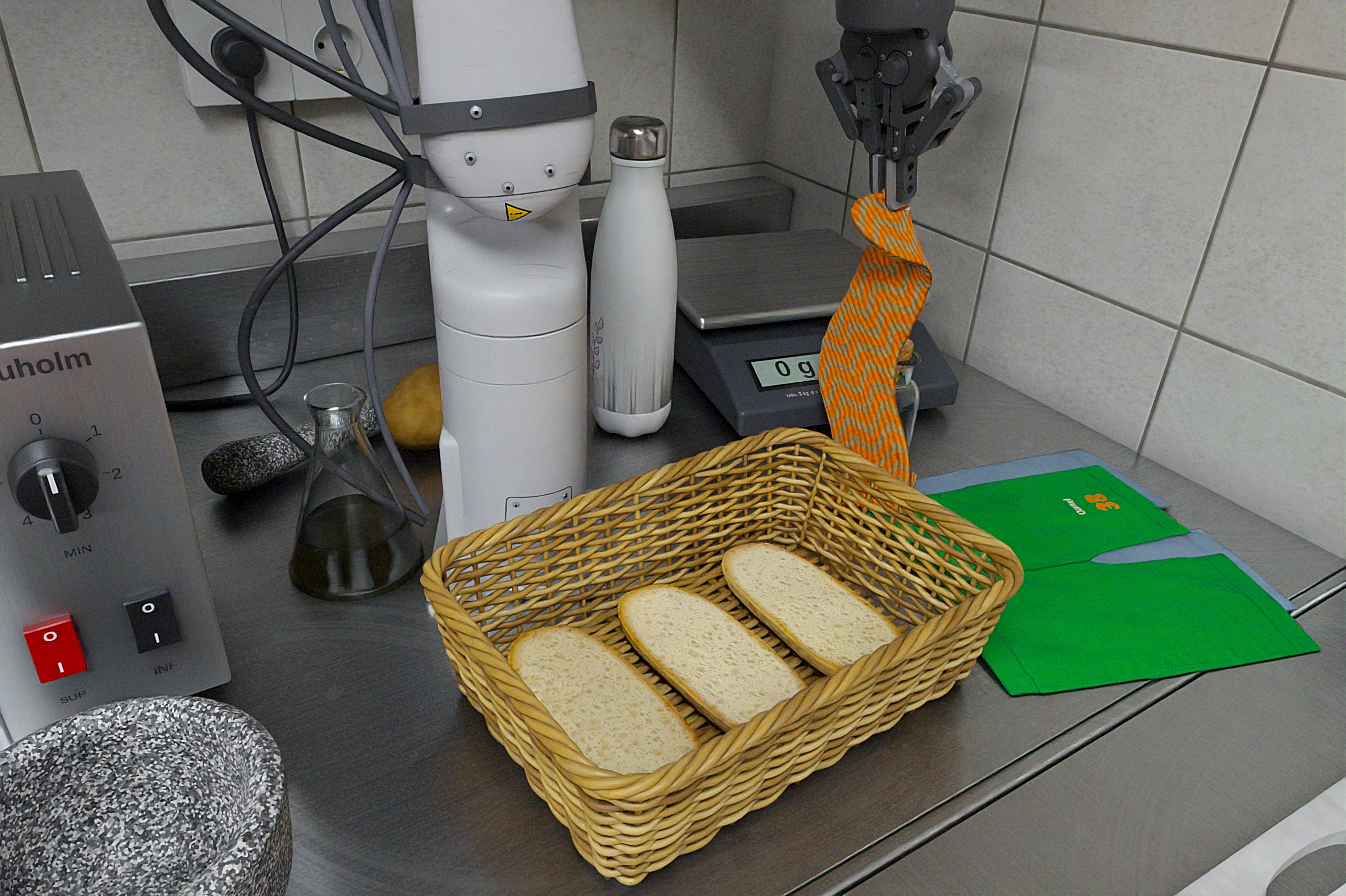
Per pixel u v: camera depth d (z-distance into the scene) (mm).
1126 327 835
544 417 591
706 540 708
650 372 793
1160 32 751
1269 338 737
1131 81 779
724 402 841
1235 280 748
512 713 470
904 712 558
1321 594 688
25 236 511
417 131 482
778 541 703
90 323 424
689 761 420
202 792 442
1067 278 872
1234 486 788
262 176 831
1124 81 784
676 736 512
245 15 795
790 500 692
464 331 564
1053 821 509
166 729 427
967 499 760
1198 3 722
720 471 648
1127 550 716
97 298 447
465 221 575
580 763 416
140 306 822
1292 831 498
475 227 574
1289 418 739
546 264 567
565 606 604
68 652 472
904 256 697
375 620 617
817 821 502
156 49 802
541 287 554
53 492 411
